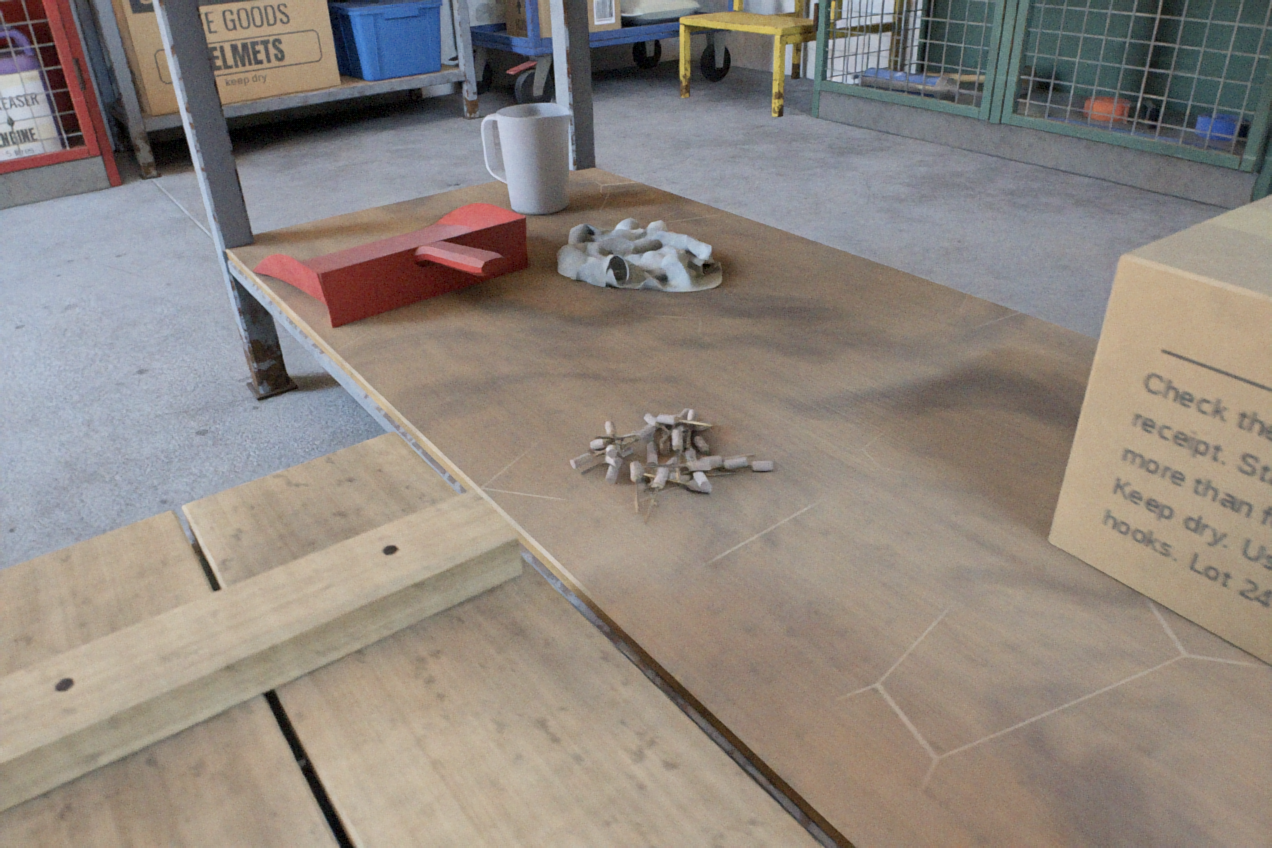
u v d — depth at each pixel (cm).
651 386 70.9
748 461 61.1
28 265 164.3
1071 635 45.7
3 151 197.8
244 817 26.6
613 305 85.4
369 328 82.6
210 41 216.9
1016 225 164.4
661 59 347.2
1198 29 203.3
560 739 29.0
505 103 282.5
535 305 86.0
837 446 62.4
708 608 48.6
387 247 101.9
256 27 222.2
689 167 206.2
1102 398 46.4
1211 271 40.8
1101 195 179.9
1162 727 40.3
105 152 208.3
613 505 57.2
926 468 59.6
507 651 32.5
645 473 58.2
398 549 33.9
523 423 66.5
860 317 81.2
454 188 197.3
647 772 27.7
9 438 107.5
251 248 104.2
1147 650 44.6
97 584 36.4
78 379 121.1
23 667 32.3
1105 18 219.8
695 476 57.6
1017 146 202.9
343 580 32.5
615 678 31.2
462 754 28.5
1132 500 46.8
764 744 40.6
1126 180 185.1
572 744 28.8
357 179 207.5
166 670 28.7
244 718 30.0
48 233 181.6
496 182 125.1
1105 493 48.0
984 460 60.2
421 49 248.3
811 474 59.5
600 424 66.0
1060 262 147.4
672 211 110.6
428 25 246.0
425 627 33.7
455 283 89.8
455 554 33.7
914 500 56.6
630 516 56.1
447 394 70.9
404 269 85.4
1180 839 35.4
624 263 89.2
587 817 26.4
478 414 67.9
